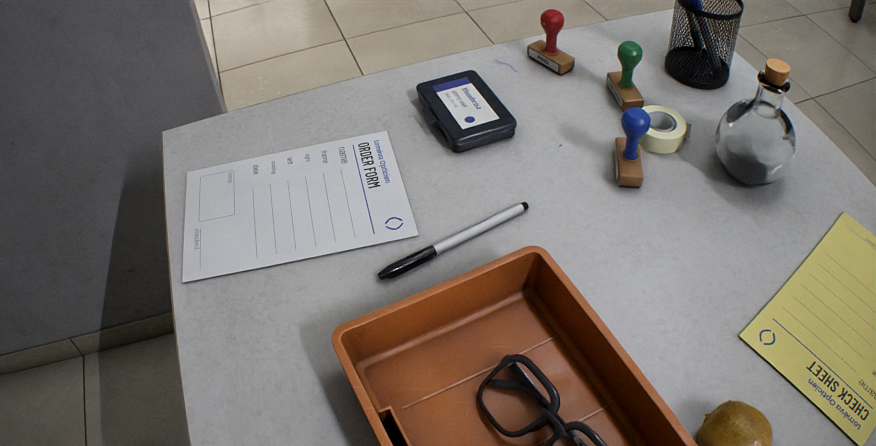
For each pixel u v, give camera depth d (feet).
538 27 7.200
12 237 3.704
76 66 3.126
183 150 2.249
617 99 2.159
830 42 6.619
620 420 1.354
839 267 1.540
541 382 1.364
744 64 2.290
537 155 2.030
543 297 1.603
